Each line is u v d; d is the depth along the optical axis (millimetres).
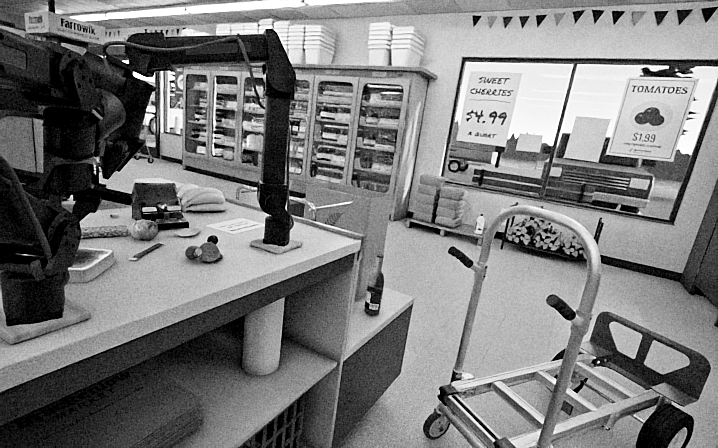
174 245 823
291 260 823
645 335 1675
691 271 3868
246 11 6106
